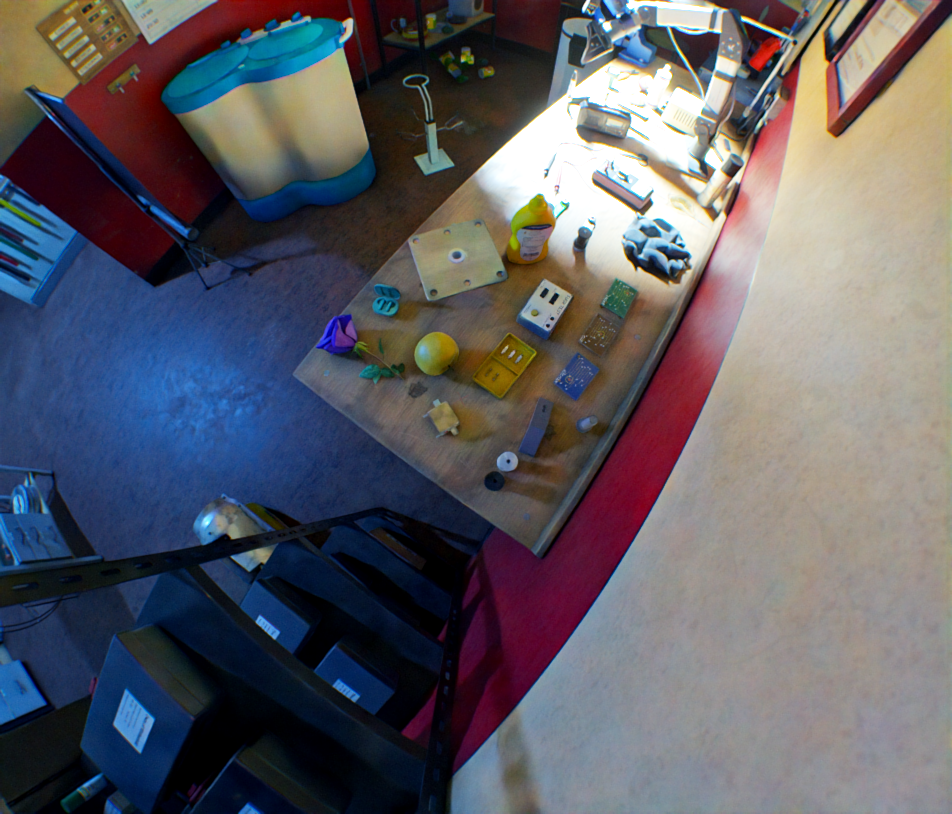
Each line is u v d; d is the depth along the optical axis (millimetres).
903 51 143
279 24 1008
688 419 417
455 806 252
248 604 595
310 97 1163
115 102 894
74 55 582
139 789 224
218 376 1643
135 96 957
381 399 713
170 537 1470
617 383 722
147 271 1659
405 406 711
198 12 878
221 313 1718
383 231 1811
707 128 739
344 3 1414
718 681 151
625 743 173
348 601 669
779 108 689
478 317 750
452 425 673
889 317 156
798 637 124
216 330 1697
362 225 1821
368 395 715
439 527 1505
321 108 1243
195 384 1634
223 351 1671
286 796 244
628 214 816
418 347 658
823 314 238
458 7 1833
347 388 718
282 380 1637
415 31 1756
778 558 170
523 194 824
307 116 1247
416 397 714
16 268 1443
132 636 292
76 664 1264
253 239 1818
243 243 1814
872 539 113
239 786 241
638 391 667
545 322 710
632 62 1005
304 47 971
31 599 154
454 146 1957
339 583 676
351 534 1039
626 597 303
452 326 746
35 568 973
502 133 1988
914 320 132
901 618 78
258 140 1313
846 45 293
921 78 129
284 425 1592
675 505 329
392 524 1392
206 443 1571
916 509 96
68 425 1583
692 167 845
